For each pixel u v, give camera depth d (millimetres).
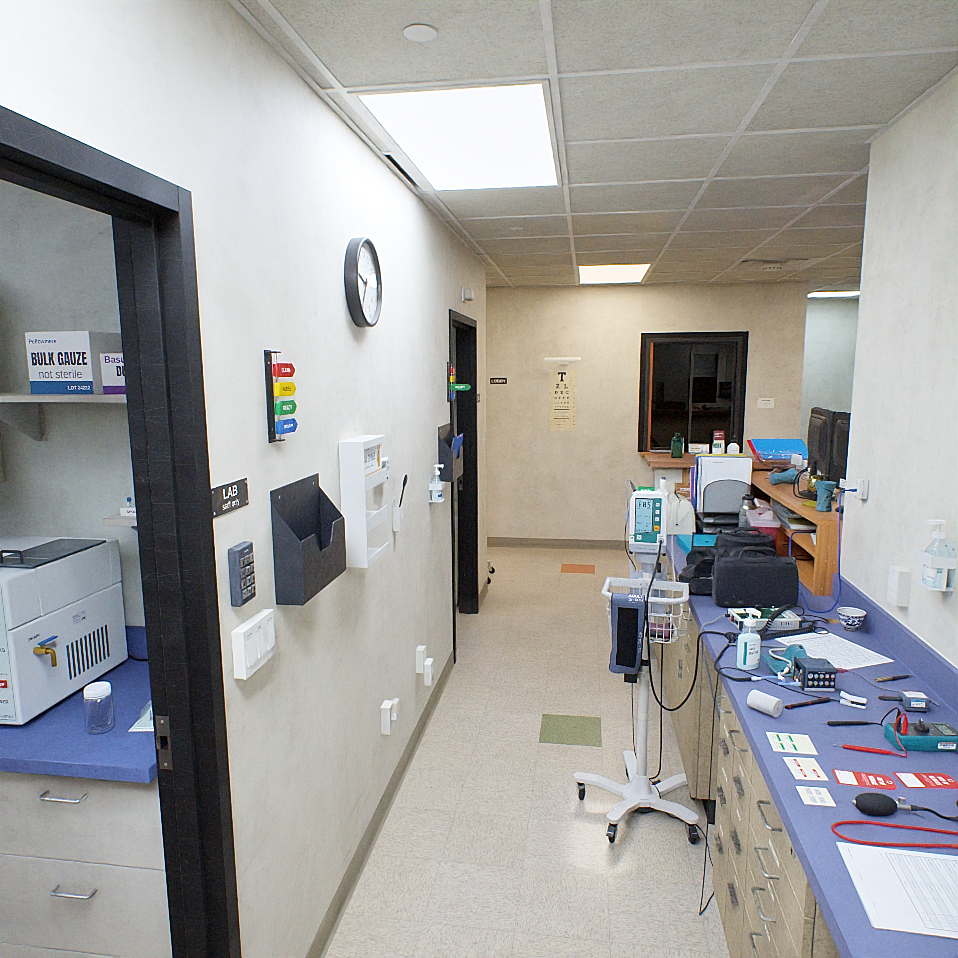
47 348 1972
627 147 2657
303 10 1636
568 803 3036
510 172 2955
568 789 3137
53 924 1822
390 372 2942
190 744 1549
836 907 1216
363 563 2387
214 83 1531
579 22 1701
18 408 2157
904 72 2001
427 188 3212
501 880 2579
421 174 2961
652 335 6924
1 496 2310
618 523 7266
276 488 1872
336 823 2378
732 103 2225
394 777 3100
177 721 1545
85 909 1800
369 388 2660
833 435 3105
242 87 1654
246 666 1651
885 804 1448
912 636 2171
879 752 1699
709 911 2425
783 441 4383
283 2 1600
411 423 3310
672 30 1744
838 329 8529
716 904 2456
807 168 2951
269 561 1838
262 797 1820
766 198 3465
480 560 5601
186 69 1424
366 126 2411
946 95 2057
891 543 2374
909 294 2272
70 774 1692
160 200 1325
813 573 3137
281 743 1930
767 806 1709
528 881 2573
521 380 7186
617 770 3283
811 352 8612
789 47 1829
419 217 3399
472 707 3909
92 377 1958
